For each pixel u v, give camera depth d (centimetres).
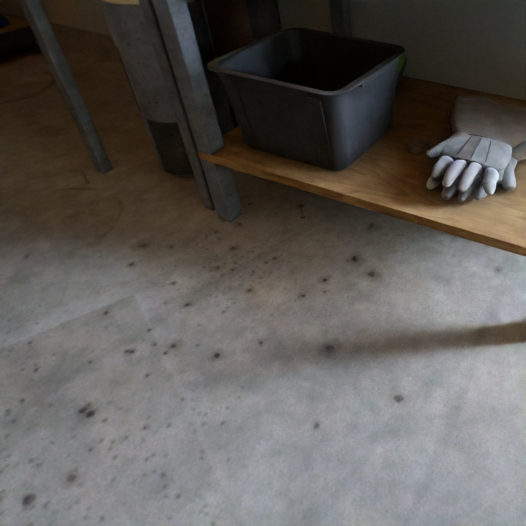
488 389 72.3
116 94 146.4
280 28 120.6
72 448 63.6
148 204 104.7
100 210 102.6
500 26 108.2
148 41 93.4
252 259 92.4
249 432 66.0
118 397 69.5
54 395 69.4
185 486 60.4
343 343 78.0
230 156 90.8
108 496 59.3
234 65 88.2
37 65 161.7
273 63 96.9
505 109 99.5
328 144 83.3
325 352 76.5
